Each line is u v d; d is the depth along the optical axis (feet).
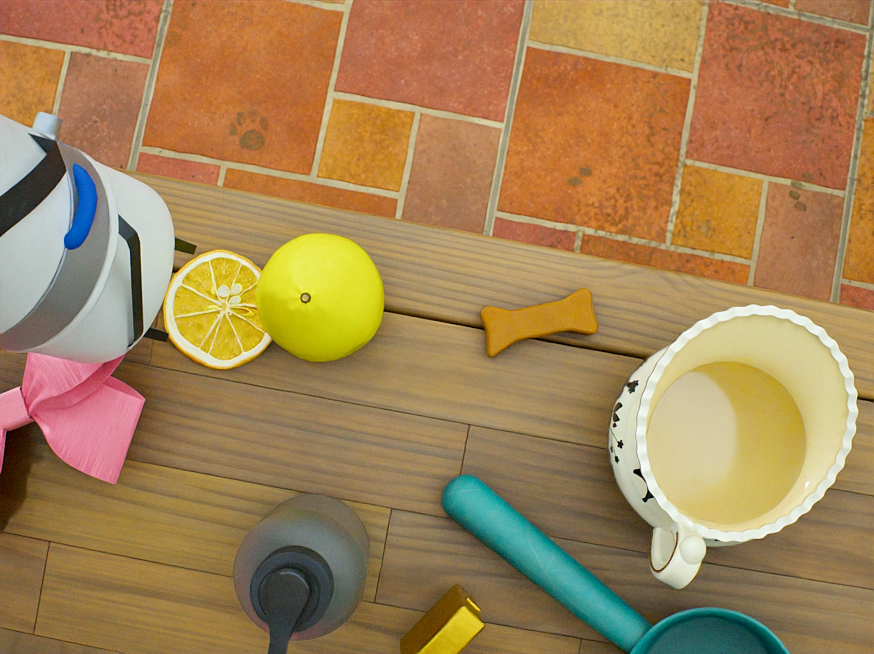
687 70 4.770
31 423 1.670
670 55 4.771
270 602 1.234
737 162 4.756
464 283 1.710
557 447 1.702
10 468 1.665
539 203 4.711
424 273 1.709
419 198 4.692
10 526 1.662
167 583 1.667
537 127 4.729
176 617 1.664
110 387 1.598
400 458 1.691
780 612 1.701
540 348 1.709
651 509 1.539
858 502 1.715
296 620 1.234
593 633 1.688
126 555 1.666
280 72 4.699
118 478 1.673
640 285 1.721
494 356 1.706
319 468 1.686
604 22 4.768
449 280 1.710
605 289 1.718
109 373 1.596
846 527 1.712
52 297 1.226
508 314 1.673
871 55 4.813
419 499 1.689
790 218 4.751
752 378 1.672
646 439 1.504
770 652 1.635
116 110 4.662
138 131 4.668
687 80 4.768
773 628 1.699
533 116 4.731
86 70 4.667
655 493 1.483
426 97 4.718
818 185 4.768
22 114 4.645
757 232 4.745
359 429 1.691
